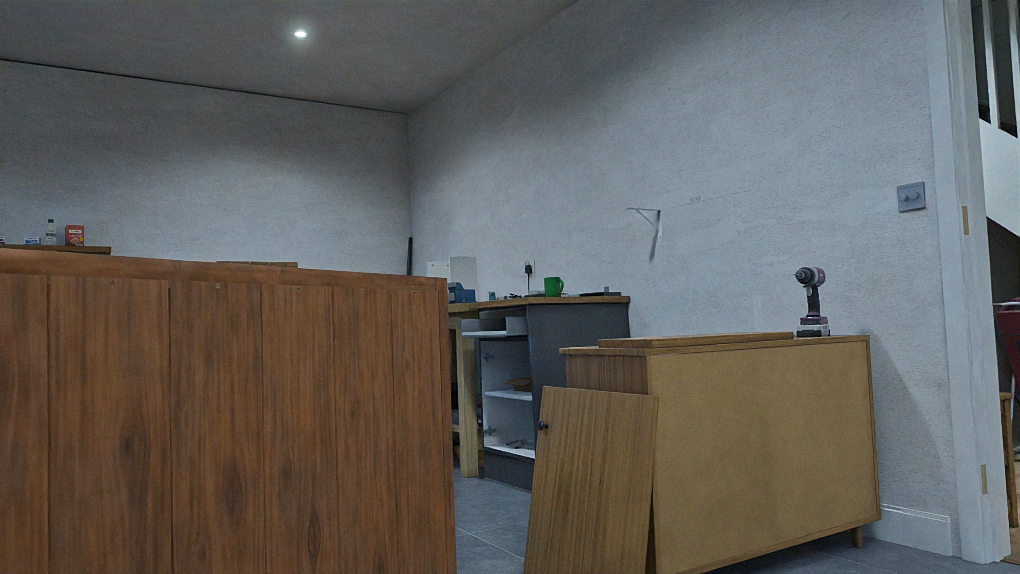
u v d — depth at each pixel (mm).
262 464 988
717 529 1976
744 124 2945
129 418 830
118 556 809
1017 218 3516
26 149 4443
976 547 2188
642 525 1779
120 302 829
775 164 2817
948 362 2256
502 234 4571
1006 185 3556
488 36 4321
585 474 1997
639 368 1900
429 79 5027
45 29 4000
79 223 4566
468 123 4949
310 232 5342
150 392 854
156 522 851
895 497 2415
